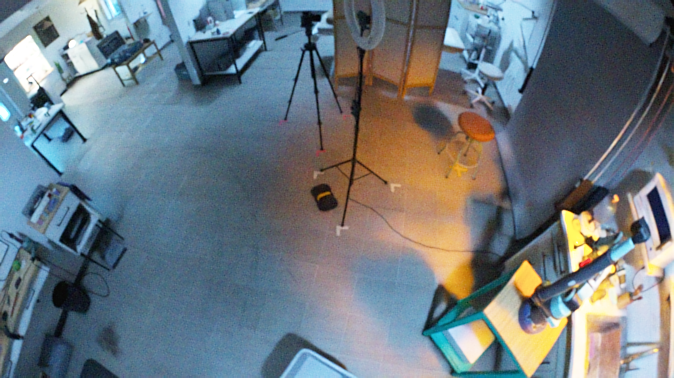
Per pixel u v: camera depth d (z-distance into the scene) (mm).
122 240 2343
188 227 2306
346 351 1637
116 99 3923
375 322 1704
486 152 2288
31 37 3475
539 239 1195
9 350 1113
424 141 2449
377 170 2339
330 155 2497
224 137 2838
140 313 1949
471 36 2809
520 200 1855
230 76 3544
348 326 1721
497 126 2457
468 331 1336
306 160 2503
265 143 2695
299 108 2920
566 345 715
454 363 1347
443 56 3324
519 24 1854
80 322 1951
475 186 2111
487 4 1635
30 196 1556
